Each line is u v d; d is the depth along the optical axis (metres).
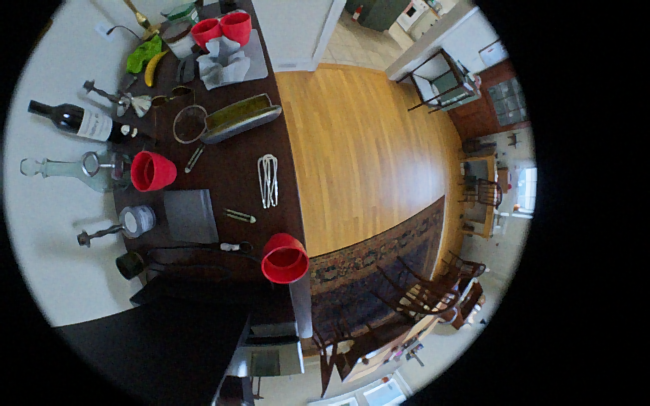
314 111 1.083
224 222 0.279
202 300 0.206
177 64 0.295
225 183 0.282
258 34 0.299
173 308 0.160
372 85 1.100
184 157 0.284
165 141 0.286
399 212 1.047
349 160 1.067
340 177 1.062
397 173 1.063
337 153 1.069
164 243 0.276
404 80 1.049
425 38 0.393
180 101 0.290
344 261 1.026
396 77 1.032
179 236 0.266
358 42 1.131
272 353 0.123
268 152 0.284
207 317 0.152
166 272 0.269
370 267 1.020
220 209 0.280
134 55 0.286
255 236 0.278
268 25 0.586
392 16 0.758
